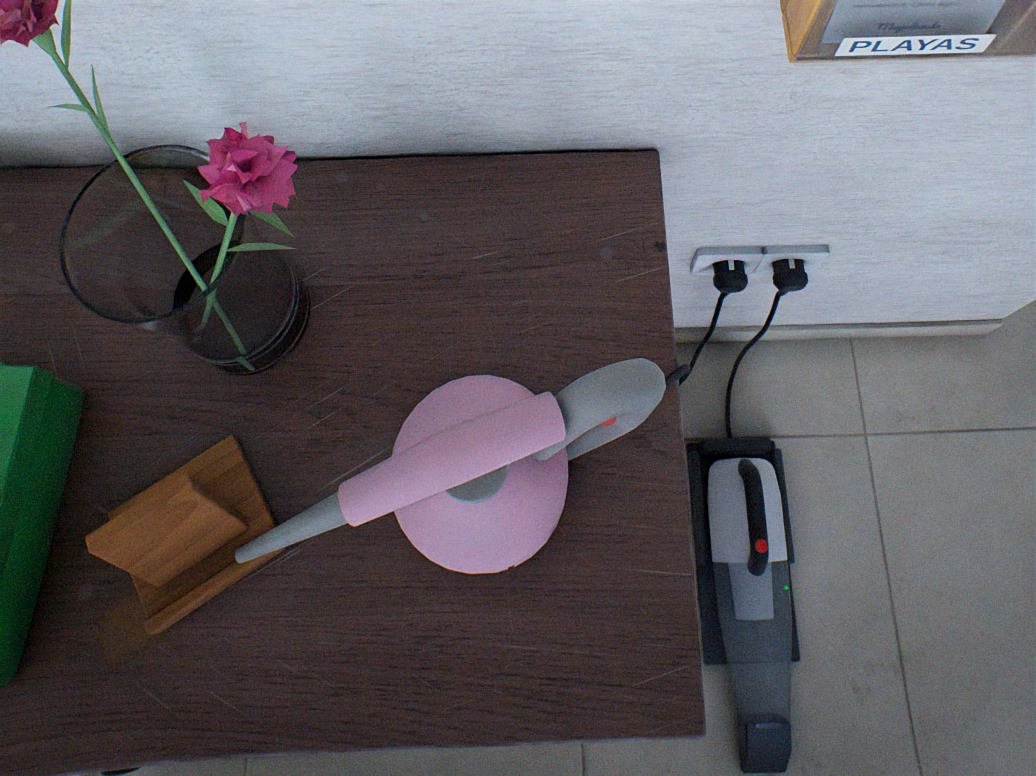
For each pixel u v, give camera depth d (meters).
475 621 0.686
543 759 1.302
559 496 0.632
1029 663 1.354
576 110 0.782
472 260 0.805
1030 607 1.384
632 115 0.794
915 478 1.464
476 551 0.609
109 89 0.724
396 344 0.774
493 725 0.657
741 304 1.377
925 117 0.813
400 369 0.766
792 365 1.540
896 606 1.385
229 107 0.757
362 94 0.744
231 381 0.761
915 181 0.949
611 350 0.772
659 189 0.834
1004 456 1.478
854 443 1.487
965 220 1.063
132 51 0.674
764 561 1.279
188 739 0.654
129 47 0.668
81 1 0.615
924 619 1.377
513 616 0.687
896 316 1.468
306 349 0.773
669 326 0.781
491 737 0.654
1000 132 0.846
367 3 0.626
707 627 1.363
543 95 0.755
